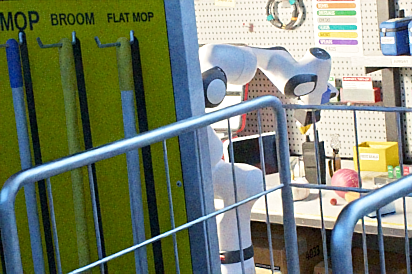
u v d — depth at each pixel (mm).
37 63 2363
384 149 4014
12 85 2362
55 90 2345
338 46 4244
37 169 1715
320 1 4253
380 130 4206
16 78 2357
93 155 1803
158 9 2118
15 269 1689
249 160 3966
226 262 3327
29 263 2517
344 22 4205
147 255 2273
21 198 2488
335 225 1318
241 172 3263
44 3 2312
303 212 3612
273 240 3983
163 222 2225
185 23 2078
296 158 4077
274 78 3447
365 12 4142
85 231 2305
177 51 2094
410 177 1426
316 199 3754
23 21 2364
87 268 1814
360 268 3714
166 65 2134
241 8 4501
